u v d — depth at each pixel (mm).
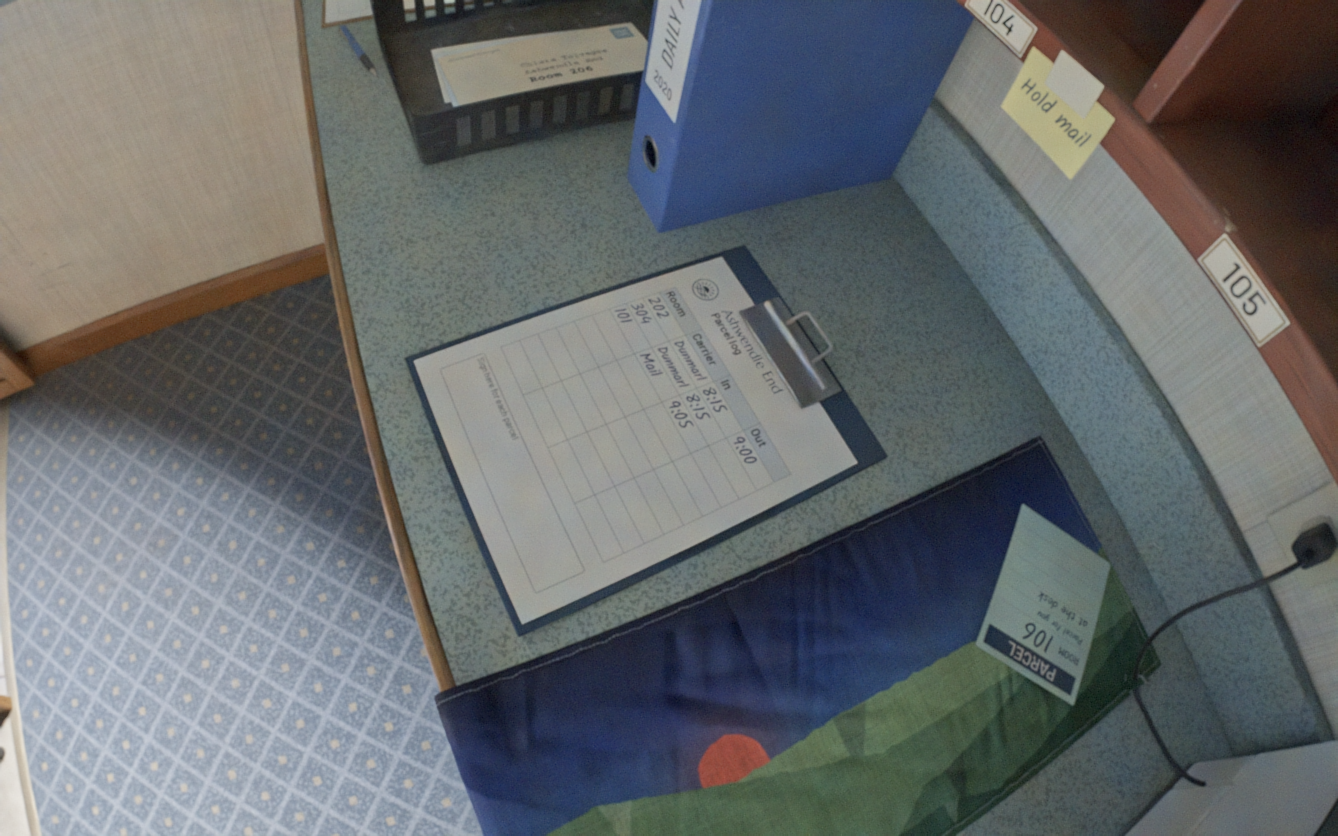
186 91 1032
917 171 654
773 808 396
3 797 919
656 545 465
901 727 430
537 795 381
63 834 926
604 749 401
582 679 420
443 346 514
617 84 616
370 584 1292
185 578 1224
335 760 1124
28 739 992
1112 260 494
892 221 658
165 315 1448
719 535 476
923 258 640
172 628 1173
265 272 1507
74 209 1089
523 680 414
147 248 1276
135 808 993
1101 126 233
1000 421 563
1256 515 416
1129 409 499
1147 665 472
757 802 397
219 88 1066
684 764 403
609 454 491
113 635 1137
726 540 479
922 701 440
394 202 580
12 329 1218
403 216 573
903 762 418
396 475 465
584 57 702
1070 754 432
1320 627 368
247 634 1200
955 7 486
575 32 725
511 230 581
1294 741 378
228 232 1365
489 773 381
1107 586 501
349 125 621
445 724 399
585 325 539
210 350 1470
